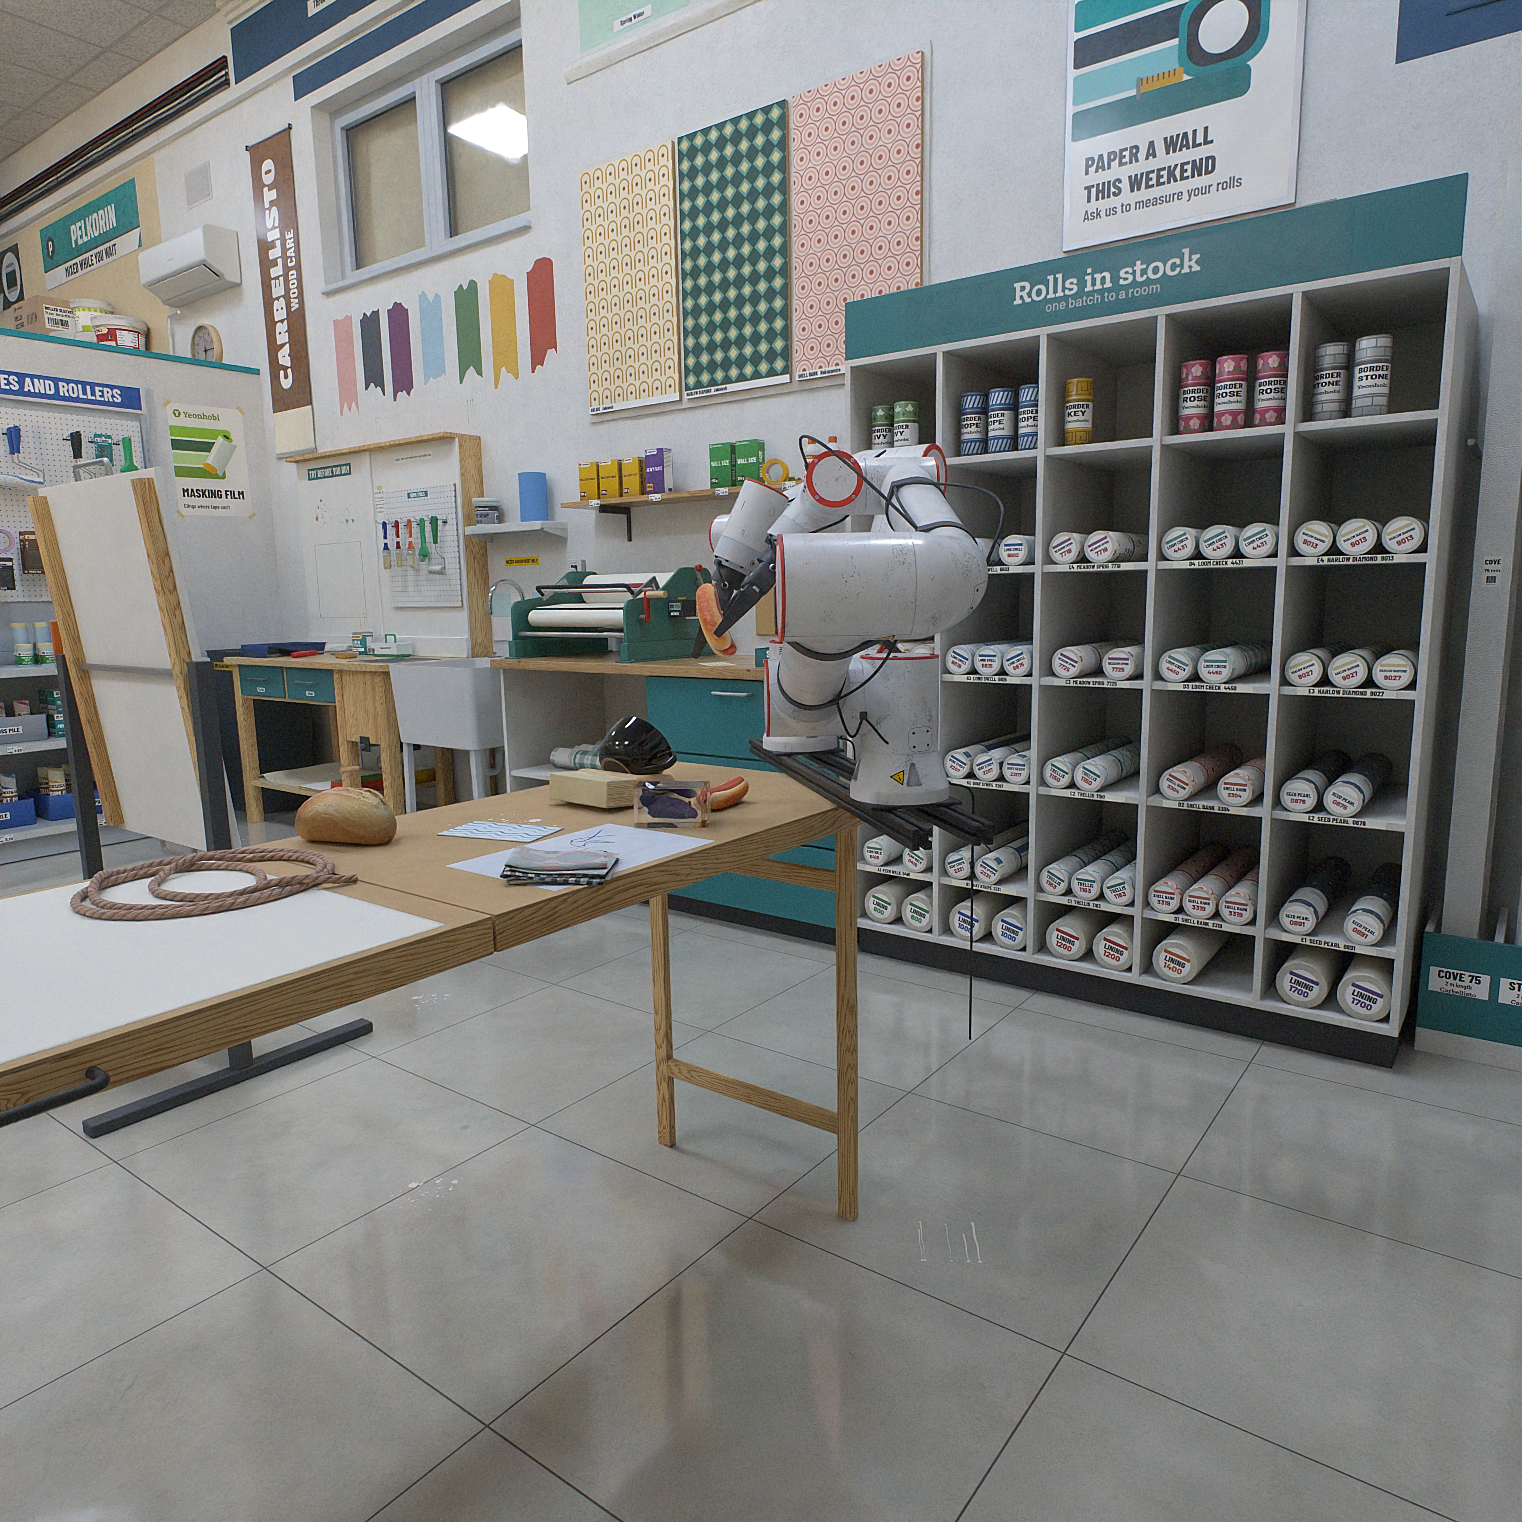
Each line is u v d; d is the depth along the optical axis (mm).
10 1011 901
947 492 2948
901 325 2920
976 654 2937
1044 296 2673
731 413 3997
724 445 3874
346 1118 2339
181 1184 2086
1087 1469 1375
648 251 4090
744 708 3417
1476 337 2607
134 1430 1468
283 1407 1505
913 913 3176
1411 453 2711
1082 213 3114
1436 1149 2131
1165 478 2612
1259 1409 1470
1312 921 2514
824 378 3719
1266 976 2640
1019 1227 1897
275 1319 1689
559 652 4298
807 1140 2210
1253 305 2444
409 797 4628
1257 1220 1905
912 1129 2247
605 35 4108
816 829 1650
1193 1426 1442
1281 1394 1496
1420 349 2669
